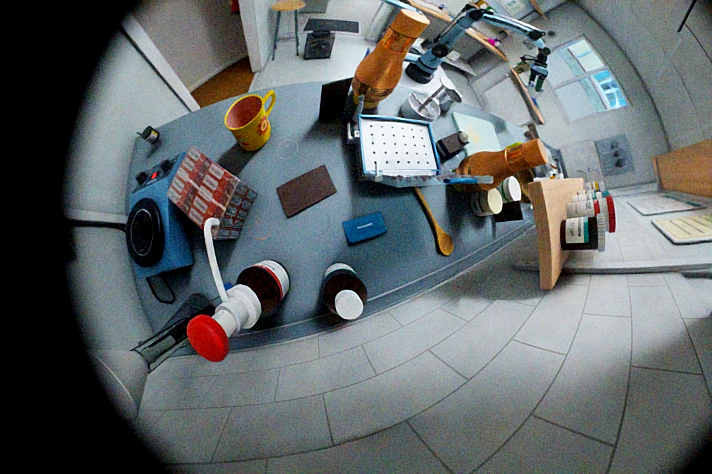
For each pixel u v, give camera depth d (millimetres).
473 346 163
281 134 252
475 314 231
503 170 362
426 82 673
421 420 72
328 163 318
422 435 55
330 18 890
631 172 824
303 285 268
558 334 124
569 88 1126
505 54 1523
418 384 119
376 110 386
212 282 135
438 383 117
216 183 119
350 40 1126
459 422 64
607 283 147
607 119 877
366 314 280
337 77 1096
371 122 330
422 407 87
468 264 439
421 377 129
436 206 465
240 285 107
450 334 198
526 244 484
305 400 76
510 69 1613
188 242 98
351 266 330
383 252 373
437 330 214
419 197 425
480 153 398
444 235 458
